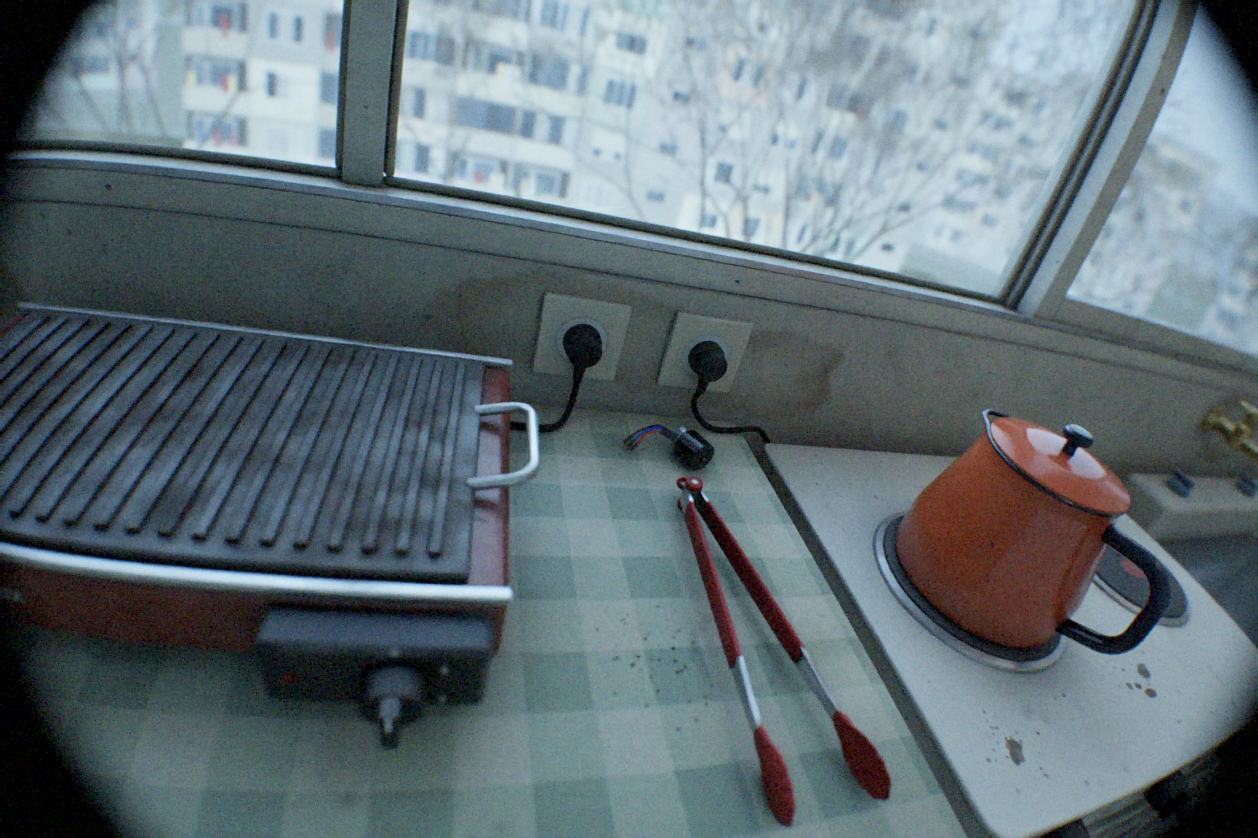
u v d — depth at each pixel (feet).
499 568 1.048
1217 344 2.734
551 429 1.833
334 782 0.883
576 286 1.790
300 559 0.917
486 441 1.334
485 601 0.964
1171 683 1.560
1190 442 3.080
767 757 1.049
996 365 2.363
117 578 0.805
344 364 1.380
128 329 1.288
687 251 1.832
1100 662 1.581
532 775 0.983
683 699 1.183
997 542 1.452
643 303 1.870
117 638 0.875
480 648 0.918
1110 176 2.028
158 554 0.846
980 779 1.188
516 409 1.387
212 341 1.323
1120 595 1.857
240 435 1.109
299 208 1.519
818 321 2.052
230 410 1.160
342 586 0.906
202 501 0.953
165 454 1.013
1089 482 1.395
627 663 1.223
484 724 1.038
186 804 0.778
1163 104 1.897
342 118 1.579
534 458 1.222
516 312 1.796
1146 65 1.858
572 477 1.683
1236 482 3.168
